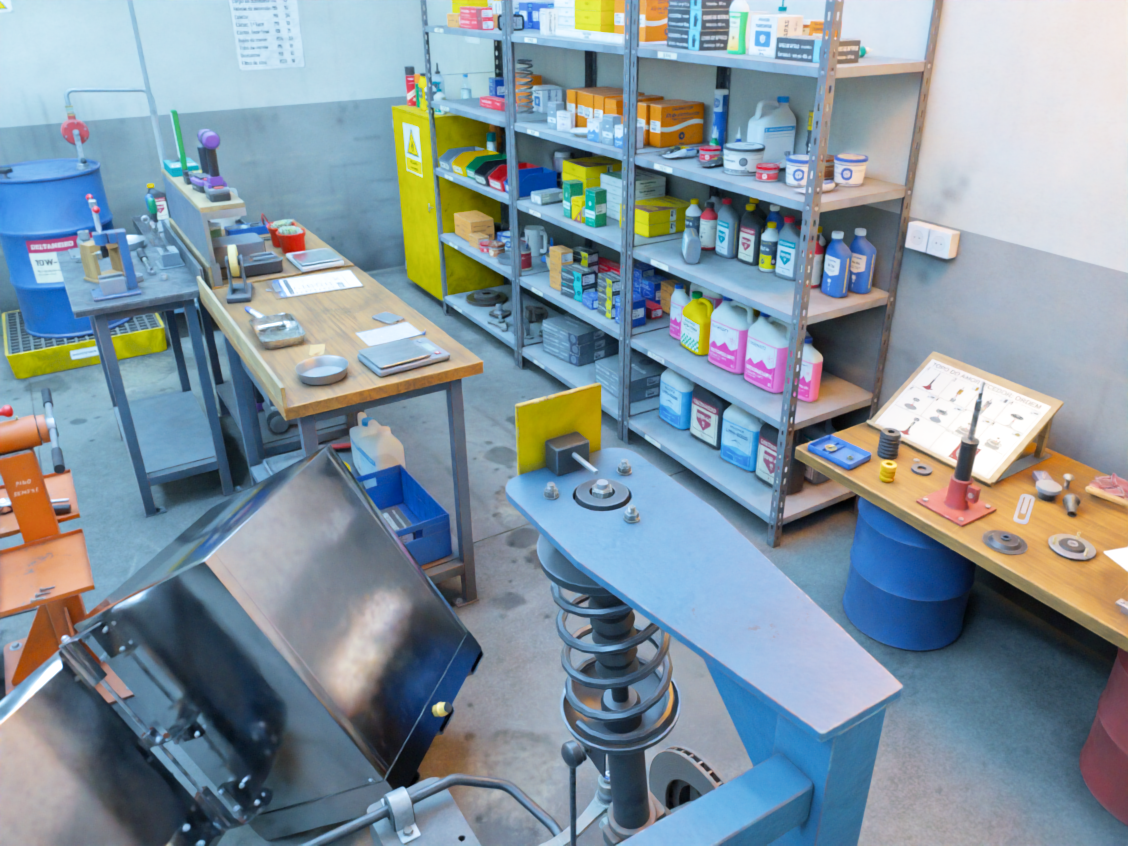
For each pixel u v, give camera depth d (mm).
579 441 980
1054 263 2603
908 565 2677
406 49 5947
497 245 4889
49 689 1877
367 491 3162
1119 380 2521
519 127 4192
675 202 3916
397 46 5907
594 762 1189
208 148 3152
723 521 896
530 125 4187
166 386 4635
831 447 2725
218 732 2035
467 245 5149
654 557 842
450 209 5418
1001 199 2698
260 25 5416
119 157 5281
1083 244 2515
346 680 1976
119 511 3550
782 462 3143
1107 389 2557
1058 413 2707
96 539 3373
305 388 2473
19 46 4816
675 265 3437
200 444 3695
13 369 4686
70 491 2750
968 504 2416
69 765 1849
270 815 2129
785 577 813
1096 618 2001
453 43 5632
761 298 3084
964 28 2665
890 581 2732
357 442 3379
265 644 1856
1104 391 2566
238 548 1874
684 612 769
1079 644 2823
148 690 2035
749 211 3380
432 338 2810
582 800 2299
